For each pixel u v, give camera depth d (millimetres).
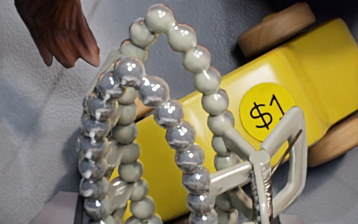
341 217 438
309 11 415
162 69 426
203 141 362
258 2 439
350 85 410
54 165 411
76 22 366
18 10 357
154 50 426
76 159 413
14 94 410
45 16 352
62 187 410
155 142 369
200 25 432
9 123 408
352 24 449
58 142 412
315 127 375
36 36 373
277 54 376
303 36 407
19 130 409
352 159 442
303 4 413
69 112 414
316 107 386
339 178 439
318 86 403
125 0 425
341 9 448
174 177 369
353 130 408
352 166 442
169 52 427
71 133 414
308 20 411
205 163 363
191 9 432
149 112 392
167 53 427
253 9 438
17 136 408
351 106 408
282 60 375
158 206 378
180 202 371
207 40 432
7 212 404
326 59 407
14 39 412
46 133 411
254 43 411
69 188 411
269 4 440
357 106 410
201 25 432
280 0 442
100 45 421
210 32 433
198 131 362
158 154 370
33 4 346
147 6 427
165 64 426
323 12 446
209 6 434
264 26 407
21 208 406
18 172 407
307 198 435
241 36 416
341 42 412
